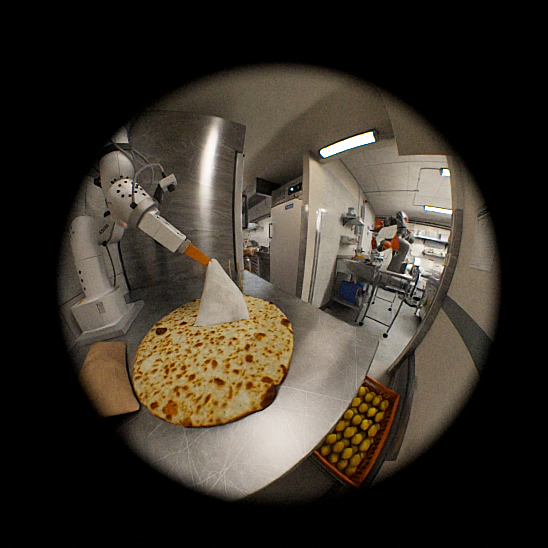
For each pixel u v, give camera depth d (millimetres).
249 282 488
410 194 1133
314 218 1068
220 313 244
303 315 269
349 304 1592
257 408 85
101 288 98
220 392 94
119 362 64
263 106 273
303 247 1148
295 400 99
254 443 53
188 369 113
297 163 982
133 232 282
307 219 1022
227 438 53
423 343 433
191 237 482
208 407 75
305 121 397
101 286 98
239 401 87
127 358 86
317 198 1008
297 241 1313
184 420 52
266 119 392
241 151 438
